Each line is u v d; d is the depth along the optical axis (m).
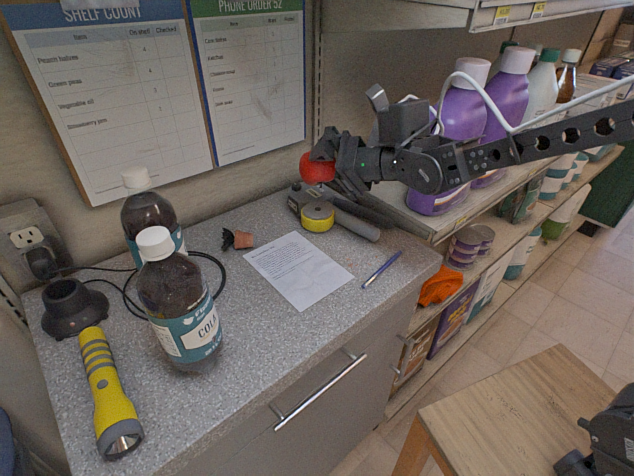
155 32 0.524
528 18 0.598
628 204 2.034
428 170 0.462
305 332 0.543
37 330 0.532
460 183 0.441
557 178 1.374
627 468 0.369
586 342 1.622
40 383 0.766
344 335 0.558
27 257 0.515
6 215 0.501
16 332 0.680
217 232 0.729
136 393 0.461
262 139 0.742
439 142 0.518
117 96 0.531
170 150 0.624
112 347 0.513
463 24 0.513
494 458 0.491
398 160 0.502
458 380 1.458
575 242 2.199
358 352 0.720
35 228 0.518
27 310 0.561
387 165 0.544
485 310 1.558
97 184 0.572
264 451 0.648
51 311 0.507
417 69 1.003
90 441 0.415
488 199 0.812
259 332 0.540
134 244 0.489
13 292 0.581
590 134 0.323
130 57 0.518
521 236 1.249
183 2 0.529
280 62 0.683
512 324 1.690
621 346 1.611
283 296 0.598
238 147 0.713
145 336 0.529
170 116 0.596
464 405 0.548
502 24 0.543
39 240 0.529
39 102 0.476
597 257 2.093
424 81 1.052
